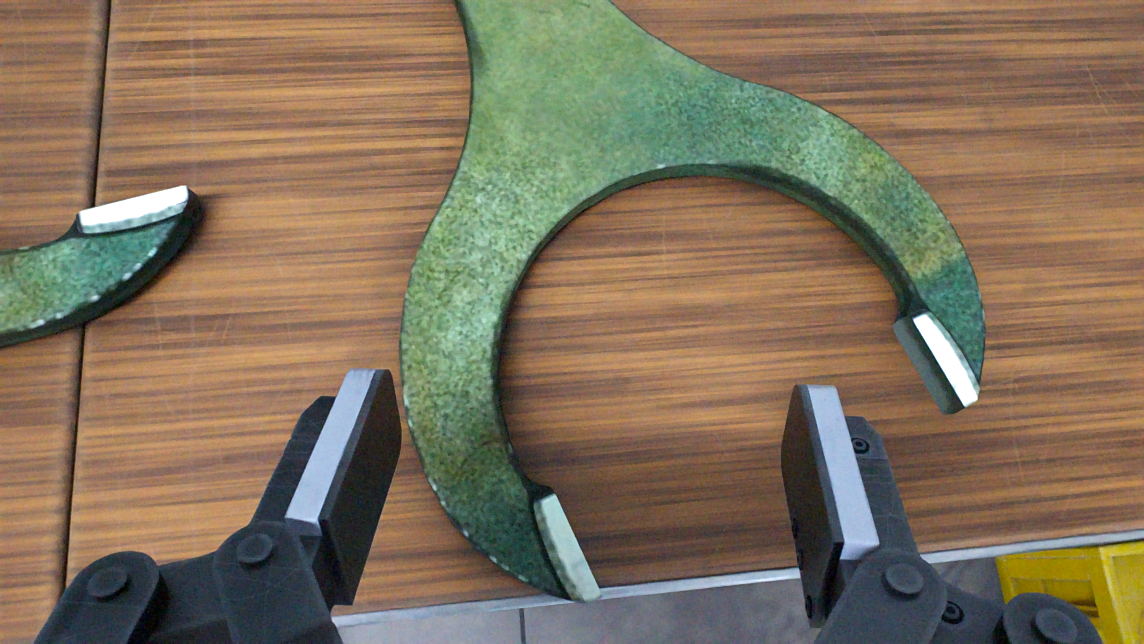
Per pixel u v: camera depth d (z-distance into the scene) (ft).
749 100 0.827
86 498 0.699
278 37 0.842
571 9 0.840
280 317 0.759
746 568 0.732
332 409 0.468
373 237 0.789
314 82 0.831
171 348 0.742
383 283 0.777
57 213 0.768
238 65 0.829
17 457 0.703
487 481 0.697
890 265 0.797
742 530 0.740
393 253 0.786
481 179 0.776
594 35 0.834
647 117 0.811
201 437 0.722
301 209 0.791
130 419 0.721
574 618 3.050
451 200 0.767
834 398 0.477
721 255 0.815
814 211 0.839
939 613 0.361
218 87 0.820
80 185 0.779
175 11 0.840
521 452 0.742
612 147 0.799
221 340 0.748
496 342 0.732
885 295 0.819
